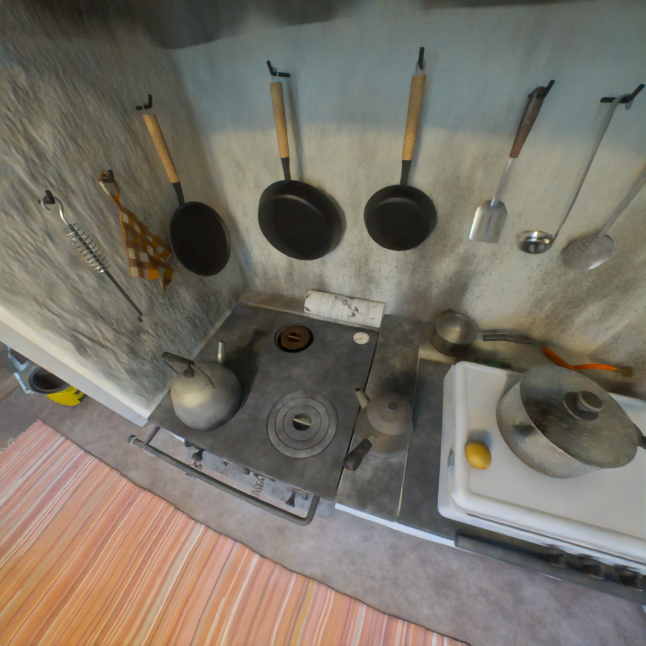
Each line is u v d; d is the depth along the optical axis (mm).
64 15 327
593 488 383
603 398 388
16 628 687
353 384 721
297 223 667
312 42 434
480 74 394
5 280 343
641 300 564
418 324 875
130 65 432
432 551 841
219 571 816
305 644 680
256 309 969
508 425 438
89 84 381
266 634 698
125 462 1098
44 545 853
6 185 320
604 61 330
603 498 371
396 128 501
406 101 459
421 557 831
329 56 442
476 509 386
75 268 435
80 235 397
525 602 717
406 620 713
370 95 472
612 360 641
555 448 350
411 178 567
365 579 796
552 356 678
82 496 984
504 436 450
